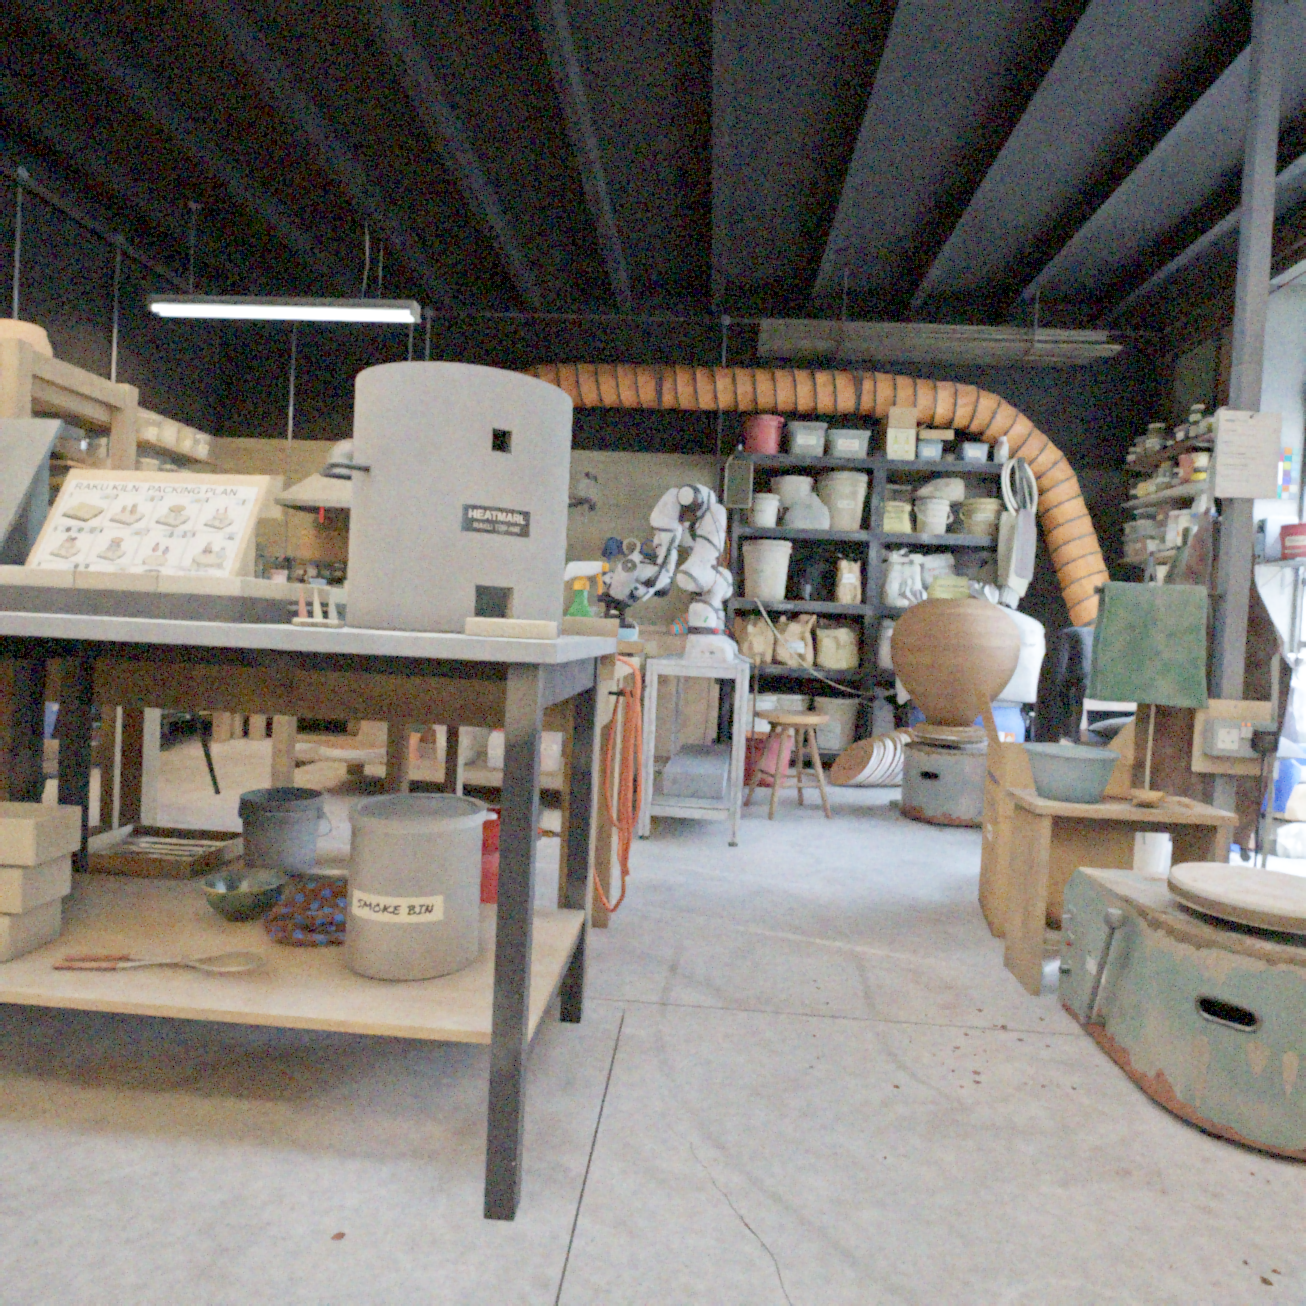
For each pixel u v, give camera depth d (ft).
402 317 15.458
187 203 15.565
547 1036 5.517
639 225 15.594
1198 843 6.652
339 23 10.611
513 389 4.083
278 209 15.301
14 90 11.893
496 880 6.637
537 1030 4.244
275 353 19.248
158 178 14.695
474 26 10.555
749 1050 5.466
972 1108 4.903
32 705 5.922
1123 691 6.840
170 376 17.688
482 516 4.035
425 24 10.559
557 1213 3.851
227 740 17.040
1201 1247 3.823
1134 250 15.542
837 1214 3.938
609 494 18.842
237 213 15.873
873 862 10.282
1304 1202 4.175
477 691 6.130
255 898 5.051
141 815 7.801
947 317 18.292
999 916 7.808
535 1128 4.498
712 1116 4.694
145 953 4.592
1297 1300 3.525
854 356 17.923
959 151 12.718
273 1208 3.784
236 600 3.845
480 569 4.044
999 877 7.804
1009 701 15.896
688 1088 4.972
